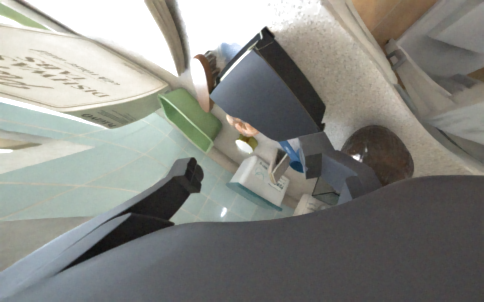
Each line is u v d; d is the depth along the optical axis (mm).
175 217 416
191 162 76
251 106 198
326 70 193
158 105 379
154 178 424
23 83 282
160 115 494
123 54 349
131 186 397
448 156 209
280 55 159
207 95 277
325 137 73
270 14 154
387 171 153
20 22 349
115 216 51
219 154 593
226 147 540
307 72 209
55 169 377
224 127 431
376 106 197
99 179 385
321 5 131
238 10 163
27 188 363
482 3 487
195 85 266
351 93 204
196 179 77
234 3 159
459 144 618
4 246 347
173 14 206
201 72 230
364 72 168
